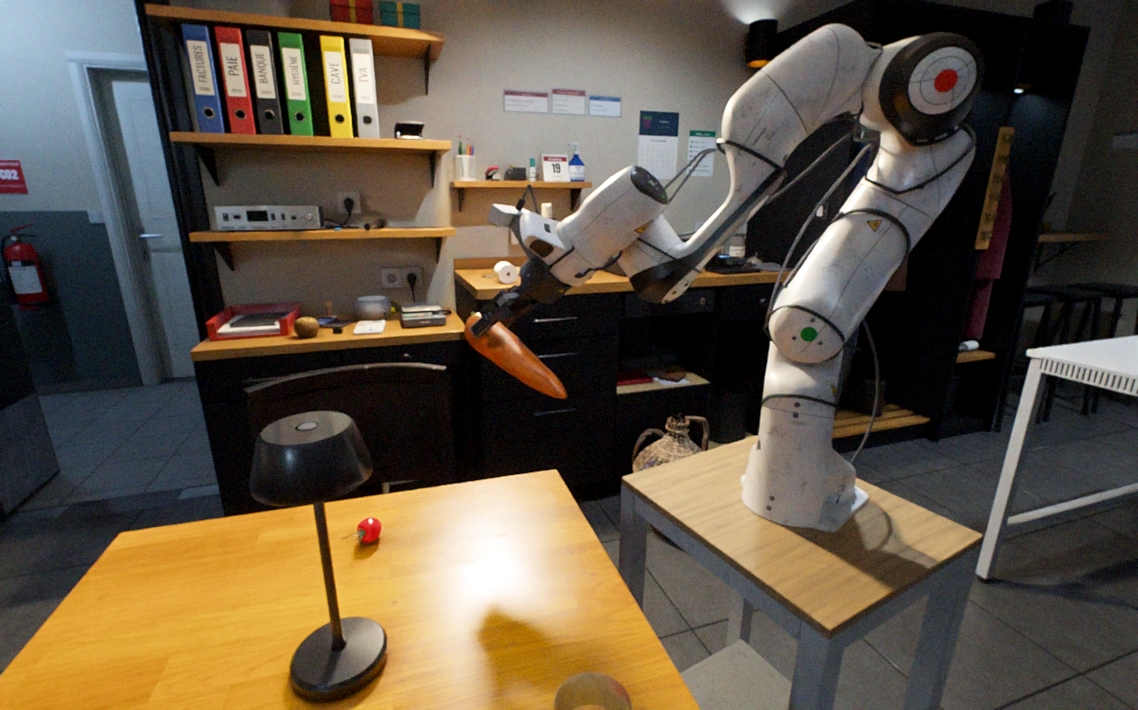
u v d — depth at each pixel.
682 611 1.645
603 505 2.224
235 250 2.065
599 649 0.590
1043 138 2.560
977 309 2.665
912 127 0.626
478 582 0.695
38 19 3.046
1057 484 2.381
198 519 2.133
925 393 2.829
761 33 2.380
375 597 0.669
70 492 2.335
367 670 0.545
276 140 1.785
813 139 2.305
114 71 3.274
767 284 2.209
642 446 2.225
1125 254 3.295
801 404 0.809
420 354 1.924
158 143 3.461
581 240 0.722
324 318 2.092
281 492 0.458
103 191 3.334
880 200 0.703
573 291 1.940
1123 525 2.078
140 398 3.468
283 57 1.732
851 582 0.723
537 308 1.913
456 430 2.500
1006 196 2.488
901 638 1.541
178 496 2.301
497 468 2.034
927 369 2.807
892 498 0.929
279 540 0.783
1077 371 1.437
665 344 2.606
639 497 0.967
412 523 0.824
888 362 3.023
